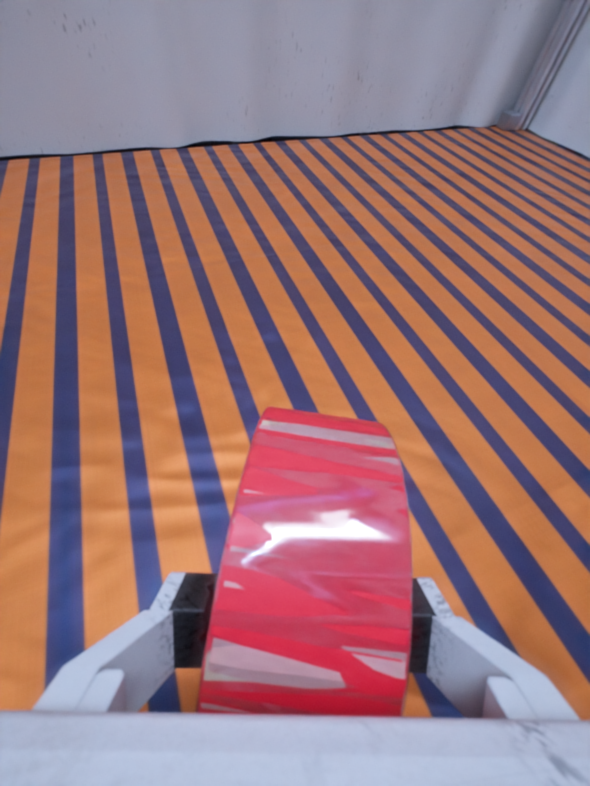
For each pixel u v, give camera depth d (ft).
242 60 1.584
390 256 1.262
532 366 0.969
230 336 0.965
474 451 0.793
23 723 0.172
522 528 0.693
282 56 1.659
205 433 0.777
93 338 0.928
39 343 0.906
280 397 0.850
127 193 1.422
